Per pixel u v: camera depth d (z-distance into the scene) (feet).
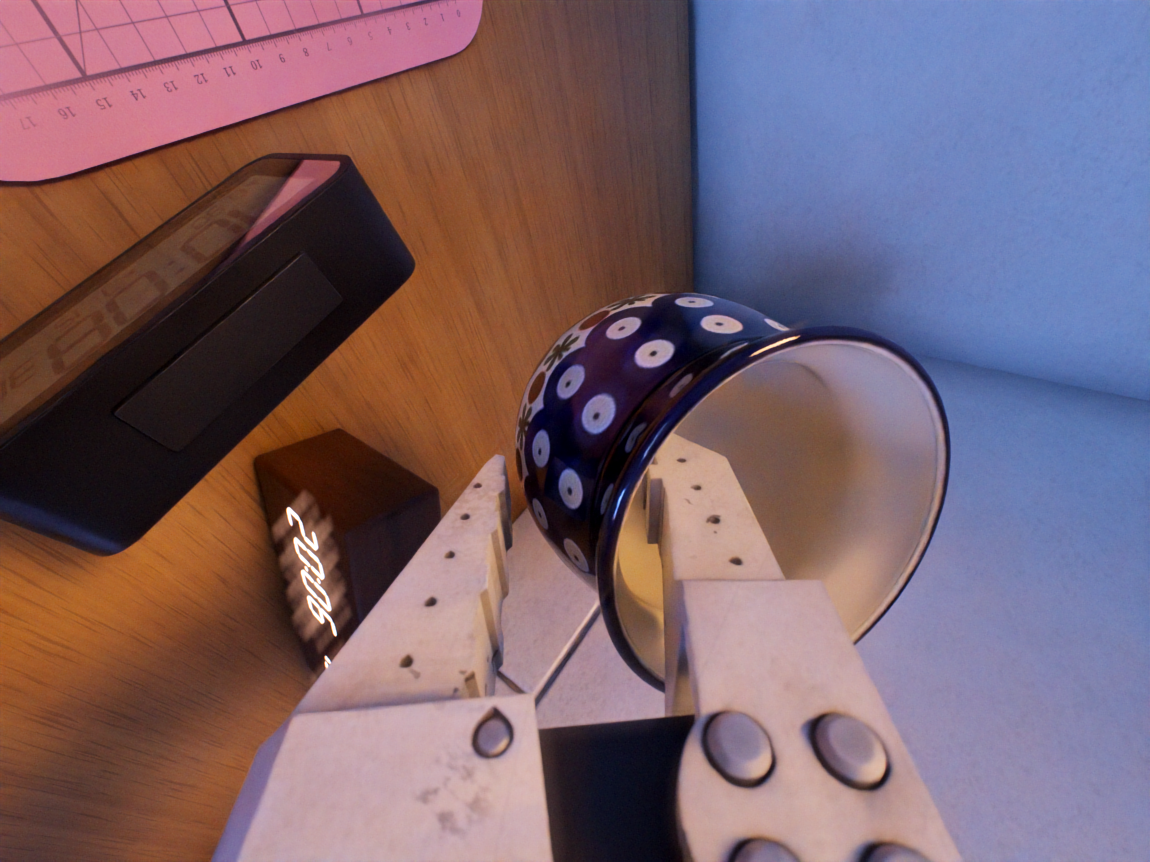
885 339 0.283
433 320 0.898
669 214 1.424
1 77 0.439
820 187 1.329
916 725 0.842
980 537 1.042
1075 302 1.154
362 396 0.834
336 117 0.669
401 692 0.204
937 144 1.125
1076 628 0.893
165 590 0.689
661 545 0.338
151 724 0.731
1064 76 0.947
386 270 0.539
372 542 0.604
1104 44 0.895
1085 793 0.743
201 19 0.527
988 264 1.210
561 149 1.012
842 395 0.350
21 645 0.584
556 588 1.124
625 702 0.931
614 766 0.169
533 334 1.125
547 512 0.370
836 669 0.168
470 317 0.964
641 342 0.339
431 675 0.210
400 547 0.643
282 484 0.666
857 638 0.361
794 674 0.168
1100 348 1.180
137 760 0.732
